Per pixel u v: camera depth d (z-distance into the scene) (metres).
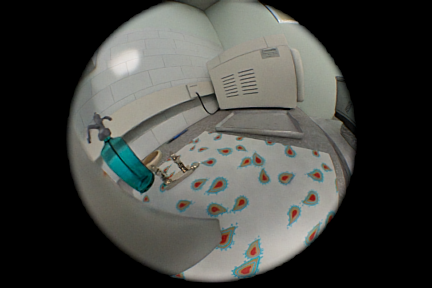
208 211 0.073
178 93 0.319
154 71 0.224
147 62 0.177
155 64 0.210
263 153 0.128
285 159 0.095
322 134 0.071
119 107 0.158
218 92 0.470
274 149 0.124
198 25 0.219
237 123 0.277
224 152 0.170
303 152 0.082
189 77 0.375
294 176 0.064
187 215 0.071
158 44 0.157
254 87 0.309
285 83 0.191
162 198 0.099
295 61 0.094
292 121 0.164
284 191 0.058
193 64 0.363
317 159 0.052
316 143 0.072
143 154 0.272
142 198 0.097
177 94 0.317
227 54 0.260
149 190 0.117
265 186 0.078
